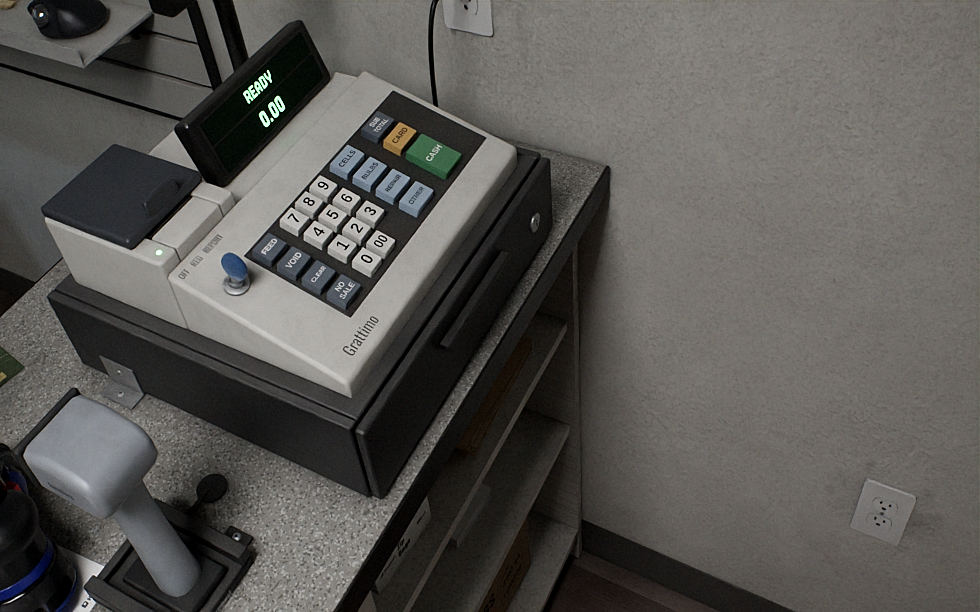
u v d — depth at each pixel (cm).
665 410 147.9
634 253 129.6
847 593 154.4
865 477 134.9
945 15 89.3
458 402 97.6
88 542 90.6
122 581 86.0
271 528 89.6
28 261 237.5
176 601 82.9
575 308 140.5
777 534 153.8
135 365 98.5
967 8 87.9
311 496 91.6
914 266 108.5
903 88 95.8
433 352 91.5
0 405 103.5
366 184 97.0
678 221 122.0
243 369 89.2
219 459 95.7
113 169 95.7
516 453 156.7
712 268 124.2
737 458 146.5
